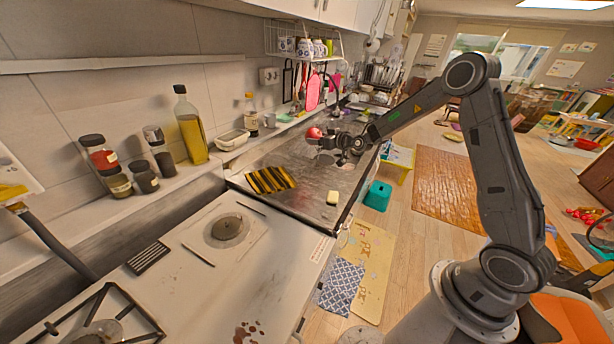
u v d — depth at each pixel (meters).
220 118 0.816
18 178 0.377
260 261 0.565
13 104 0.373
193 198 0.710
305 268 0.560
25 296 0.406
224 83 0.776
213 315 0.448
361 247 1.564
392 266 1.467
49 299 0.443
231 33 0.729
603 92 4.646
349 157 1.463
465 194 2.298
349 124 1.530
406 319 0.606
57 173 0.456
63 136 0.445
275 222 0.687
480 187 0.368
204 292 0.486
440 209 2.041
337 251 1.101
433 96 0.412
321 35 1.310
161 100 0.599
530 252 0.321
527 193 0.319
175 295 0.474
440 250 1.624
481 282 0.379
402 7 2.619
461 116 0.372
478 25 5.401
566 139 4.107
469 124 0.363
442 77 0.379
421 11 5.532
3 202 0.370
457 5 4.373
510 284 0.340
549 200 2.361
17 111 0.380
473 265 0.415
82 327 0.407
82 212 0.498
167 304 0.457
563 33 4.789
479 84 0.335
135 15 0.483
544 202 2.317
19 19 0.349
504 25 5.159
